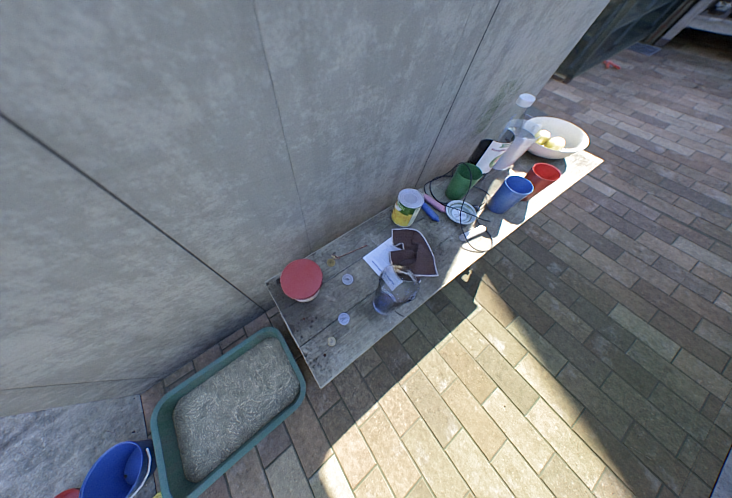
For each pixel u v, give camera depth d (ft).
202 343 3.142
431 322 3.657
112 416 3.040
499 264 4.202
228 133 1.301
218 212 1.664
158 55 0.938
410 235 2.321
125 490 2.660
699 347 3.602
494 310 3.777
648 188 5.206
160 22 0.884
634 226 4.686
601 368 3.411
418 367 3.345
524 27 2.253
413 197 2.182
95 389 2.433
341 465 2.818
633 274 4.162
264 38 1.092
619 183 5.274
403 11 1.404
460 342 3.521
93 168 1.080
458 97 2.445
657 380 3.365
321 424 3.005
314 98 1.455
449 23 1.676
